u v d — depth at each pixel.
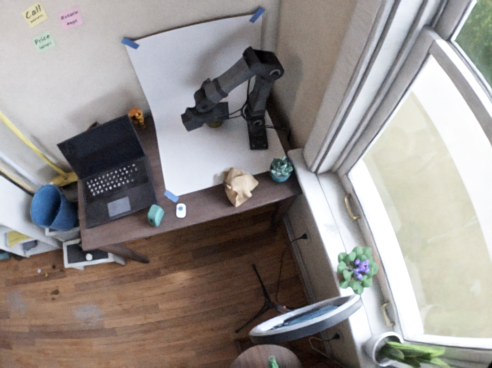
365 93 0.612
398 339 0.687
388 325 0.773
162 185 1.080
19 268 1.596
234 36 0.940
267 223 1.770
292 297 1.576
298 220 1.464
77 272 1.620
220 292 1.596
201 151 1.138
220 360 1.416
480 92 0.333
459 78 0.362
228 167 1.108
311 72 0.829
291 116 1.144
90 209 1.022
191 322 1.516
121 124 0.967
